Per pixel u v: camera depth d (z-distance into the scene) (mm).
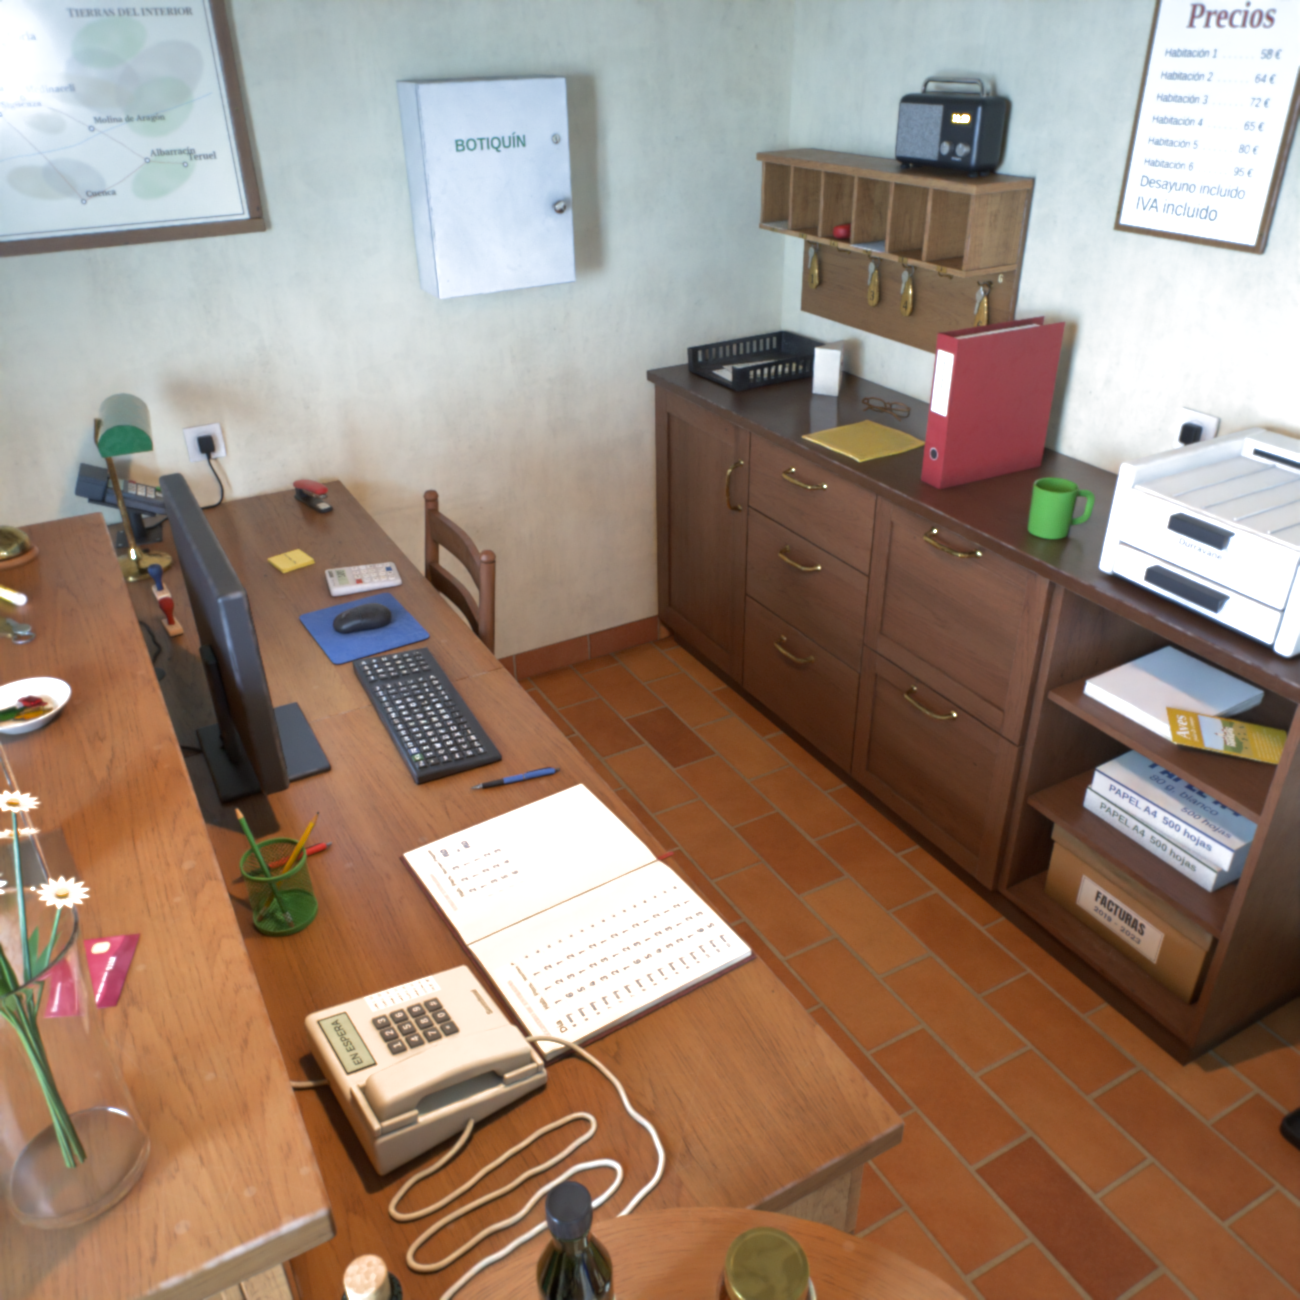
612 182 2873
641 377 3170
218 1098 841
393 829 1605
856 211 2658
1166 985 2162
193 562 1550
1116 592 1907
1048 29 2258
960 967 2364
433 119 2444
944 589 2317
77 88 2226
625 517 3356
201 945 981
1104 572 1975
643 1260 879
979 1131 2019
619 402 3170
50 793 1180
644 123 2845
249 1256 743
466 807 1647
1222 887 2044
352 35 2434
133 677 1387
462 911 1439
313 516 2627
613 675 3438
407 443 2913
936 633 2377
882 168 2565
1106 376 2354
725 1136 1156
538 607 3342
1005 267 2446
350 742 1801
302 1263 1046
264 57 2371
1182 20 1993
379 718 1861
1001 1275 1788
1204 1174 1936
